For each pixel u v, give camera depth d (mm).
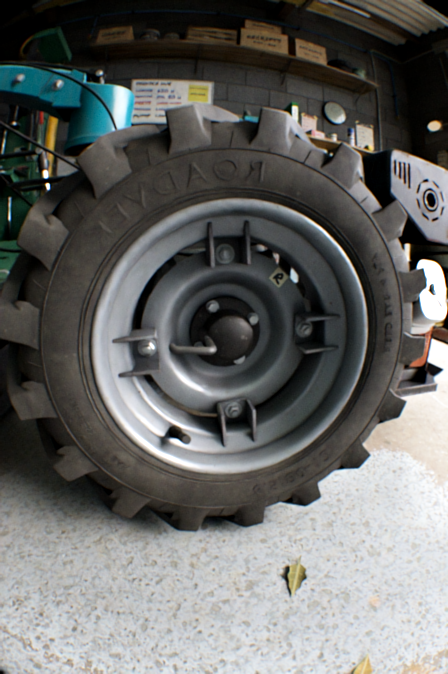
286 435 430
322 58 2044
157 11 1792
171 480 372
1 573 283
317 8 1508
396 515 444
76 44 1761
